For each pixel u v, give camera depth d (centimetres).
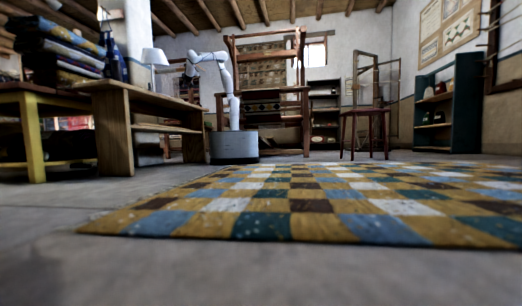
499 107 184.7
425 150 275.4
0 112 139.2
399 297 21.7
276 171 114.5
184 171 131.3
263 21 417.9
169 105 160.8
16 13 371.6
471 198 53.6
